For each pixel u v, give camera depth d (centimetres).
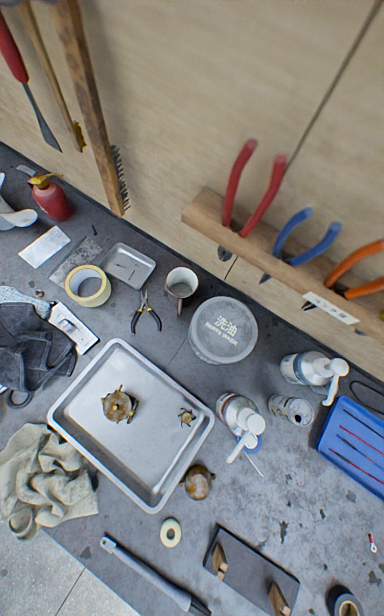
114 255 61.7
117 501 45.1
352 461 50.4
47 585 101.4
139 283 60.0
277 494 47.6
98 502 44.8
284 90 19.1
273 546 44.8
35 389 47.1
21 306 54.3
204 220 30.9
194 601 40.5
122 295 58.8
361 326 28.5
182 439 49.2
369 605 43.1
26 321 50.4
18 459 43.9
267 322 59.6
